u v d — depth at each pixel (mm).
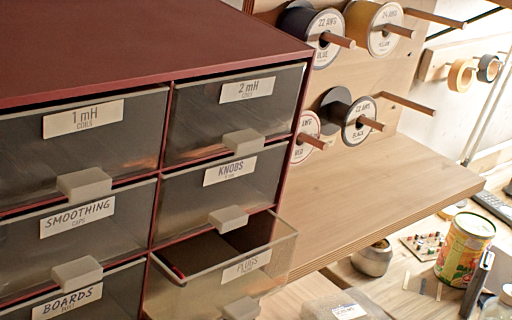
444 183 843
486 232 1127
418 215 777
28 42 431
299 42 528
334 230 706
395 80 872
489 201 1420
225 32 517
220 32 515
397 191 804
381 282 1141
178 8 549
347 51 769
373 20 699
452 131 1424
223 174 515
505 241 1329
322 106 777
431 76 1208
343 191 781
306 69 531
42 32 450
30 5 492
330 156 851
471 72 1210
